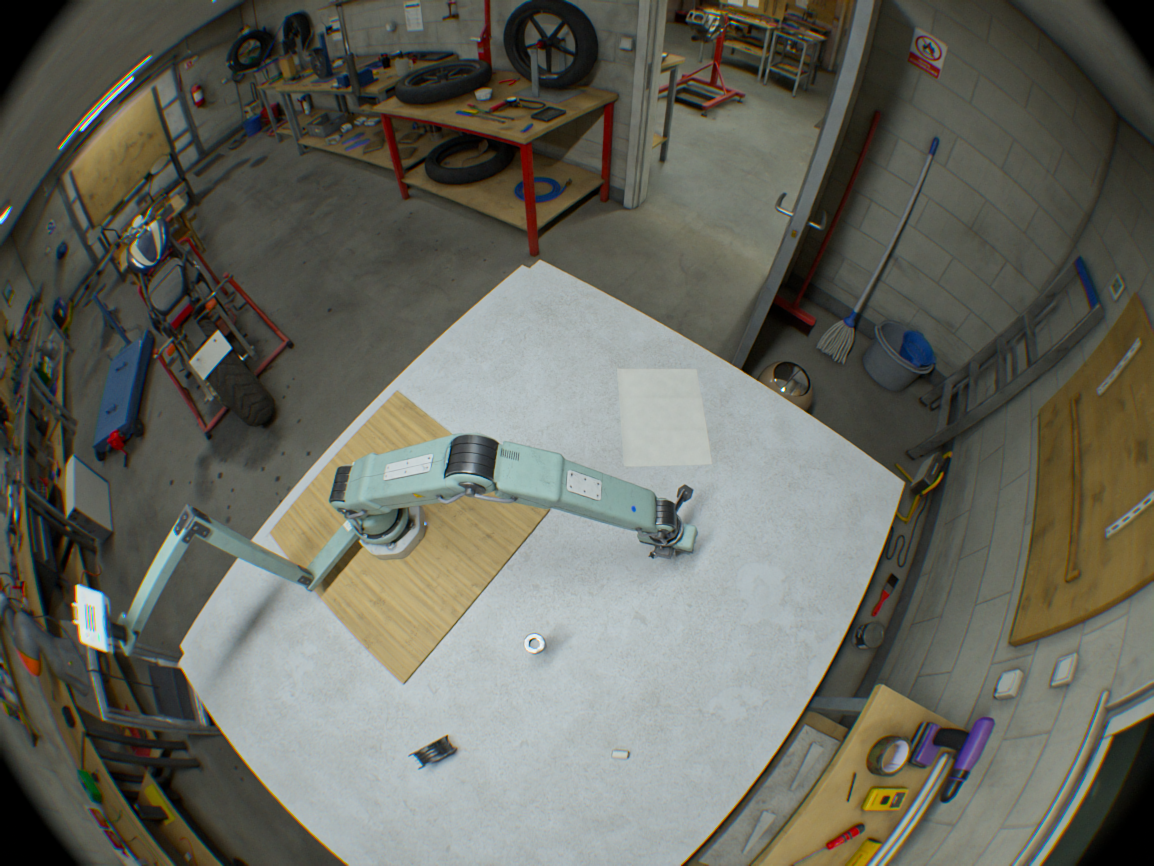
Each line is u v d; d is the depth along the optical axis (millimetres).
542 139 2723
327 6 2126
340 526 1013
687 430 1165
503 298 1368
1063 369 992
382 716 818
